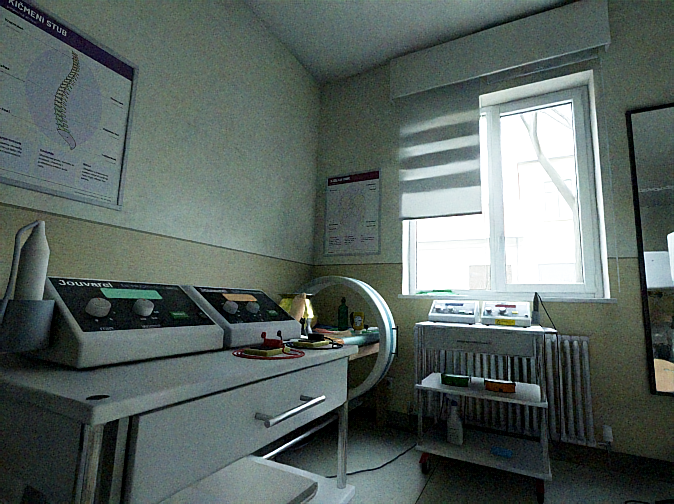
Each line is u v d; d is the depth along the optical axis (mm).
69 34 1477
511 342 1753
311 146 3194
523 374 2151
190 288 822
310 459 2003
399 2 2427
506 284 2517
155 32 1840
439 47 2745
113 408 363
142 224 1737
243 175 2389
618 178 2167
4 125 1278
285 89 2866
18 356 600
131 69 1711
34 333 490
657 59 2157
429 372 2415
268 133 2647
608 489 1773
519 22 2483
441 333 1918
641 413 1966
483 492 1708
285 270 2771
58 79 1435
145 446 397
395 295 2737
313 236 3166
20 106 1321
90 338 503
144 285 718
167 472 420
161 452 414
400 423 2580
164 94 1873
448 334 1900
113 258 1606
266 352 674
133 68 1720
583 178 2384
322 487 846
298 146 3004
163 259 1831
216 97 2199
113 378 465
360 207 2986
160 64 1859
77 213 1483
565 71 2390
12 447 488
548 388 2147
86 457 359
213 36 2196
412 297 2637
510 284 2505
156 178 1813
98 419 350
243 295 943
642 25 2218
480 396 1781
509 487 1763
